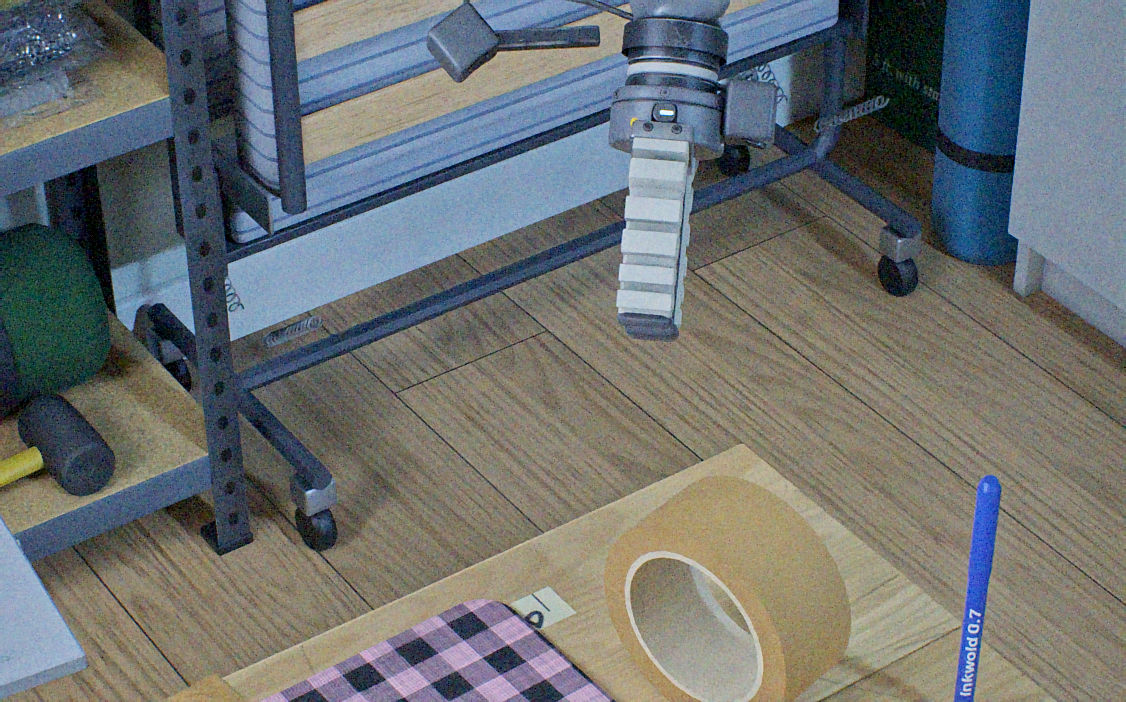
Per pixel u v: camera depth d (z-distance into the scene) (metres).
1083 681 2.310
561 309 2.786
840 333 2.745
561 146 2.885
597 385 2.677
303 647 1.258
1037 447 2.584
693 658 1.221
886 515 2.503
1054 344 2.724
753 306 2.786
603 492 2.537
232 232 2.390
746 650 1.228
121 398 2.469
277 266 2.731
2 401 2.375
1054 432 2.603
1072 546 2.461
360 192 2.446
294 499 2.441
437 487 2.546
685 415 2.634
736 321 2.764
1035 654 2.341
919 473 2.554
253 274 2.717
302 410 2.648
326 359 2.558
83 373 2.427
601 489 2.541
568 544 1.318
